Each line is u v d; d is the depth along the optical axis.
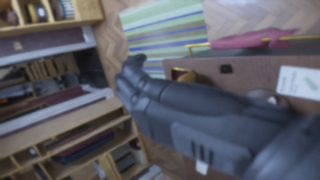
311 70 0.415
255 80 0.561
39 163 2.058
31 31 2.250
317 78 0.411
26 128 2.433
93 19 2.363
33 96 3.475
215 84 0.677
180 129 0.090
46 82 3.646
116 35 2.494
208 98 0.082
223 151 0.075
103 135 2.582
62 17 2.189
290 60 0.464
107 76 3.199
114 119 2.899
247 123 0.072
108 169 2.725
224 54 0.752
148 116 0.103
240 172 0.078
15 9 1.843
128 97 0.122
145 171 3.227
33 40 2.392
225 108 0.078
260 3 1.143
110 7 2.331
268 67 0.516
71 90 3.792
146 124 0.112
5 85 3.552
